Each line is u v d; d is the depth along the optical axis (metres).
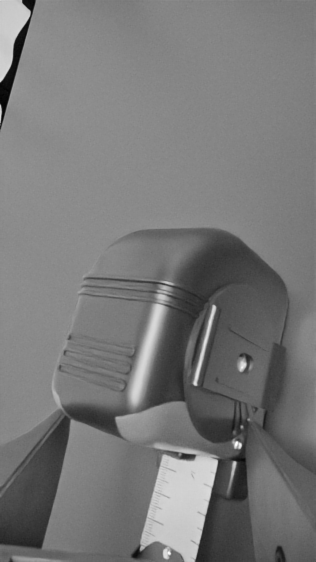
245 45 0.273
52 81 0.421
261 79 0.254
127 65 0.349
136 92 0.327
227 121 0.258
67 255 0.306
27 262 0.334
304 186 0.211
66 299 0.290
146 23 0.354
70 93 0.390
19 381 0.289
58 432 0.146
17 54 0.598
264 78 0.253
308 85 0.231
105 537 0.208
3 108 0.570
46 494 0.139
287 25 0.257
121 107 0.332
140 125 0.309
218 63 0.282
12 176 0.400
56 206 0.338
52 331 0.286
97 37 0.397
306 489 0.116
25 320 0.309
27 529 0.123
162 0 0.352
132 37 0.360
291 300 0.194
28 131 0.414
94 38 0.400
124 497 0.209
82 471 0.230
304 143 0.220
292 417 0.176
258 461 0.144
